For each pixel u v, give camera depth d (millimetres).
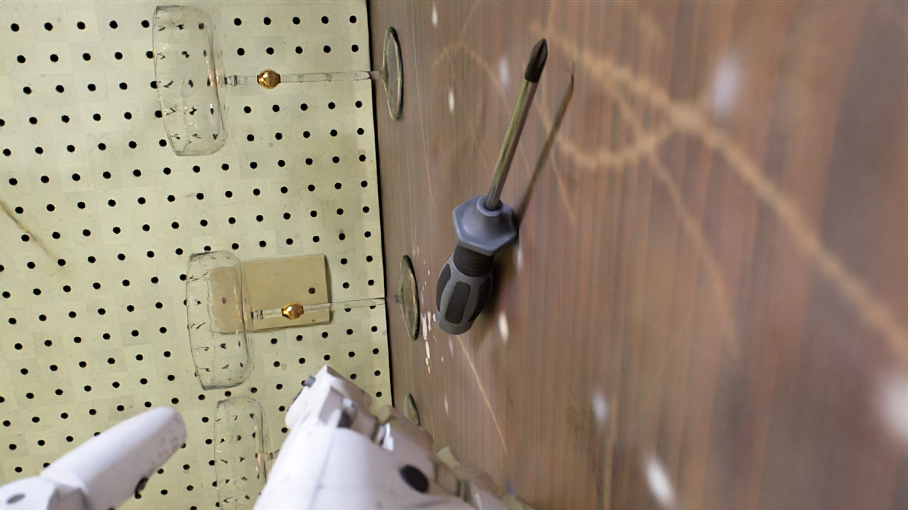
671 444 165
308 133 643
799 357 119
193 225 616
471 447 381
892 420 100
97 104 569
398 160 534
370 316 683
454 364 403
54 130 566
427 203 436
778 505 128
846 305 107
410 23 432
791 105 115
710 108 137
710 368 146
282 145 617
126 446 126
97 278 607
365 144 635
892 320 99
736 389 137
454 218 262
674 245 155
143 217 603
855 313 106
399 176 536
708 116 138
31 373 615
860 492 108
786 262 120
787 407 123
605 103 181
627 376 185
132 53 566
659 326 165
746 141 127
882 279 100
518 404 285
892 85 95
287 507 93
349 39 606
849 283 106
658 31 153
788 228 118
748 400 134
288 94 606
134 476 126
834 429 112
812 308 115
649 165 162
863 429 106
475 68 299
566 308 223
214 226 621
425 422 531
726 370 140
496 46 267
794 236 117
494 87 275
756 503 134
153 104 580
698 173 143
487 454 346
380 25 556
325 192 638
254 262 634
